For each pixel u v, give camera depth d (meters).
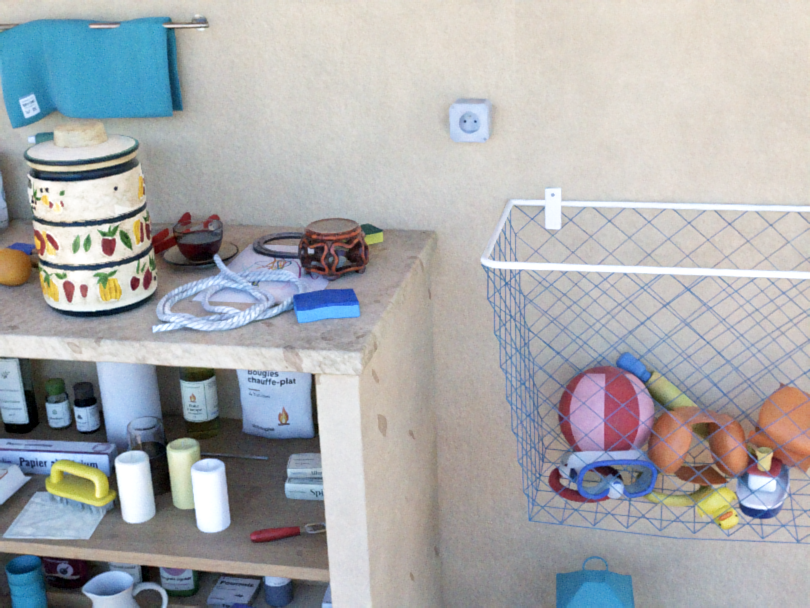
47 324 1.993
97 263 1.974
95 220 1.951
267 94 2.355
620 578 2.422
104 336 1.935
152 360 1.915
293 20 2.292
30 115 2.394
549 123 2.259
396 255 2.245
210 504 2.179
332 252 2.105
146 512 2.241
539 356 2.431
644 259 2.314
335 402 1.907
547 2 2.182
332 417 1.918
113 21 2.369
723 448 2.209
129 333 1.942
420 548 2.420
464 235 2.373
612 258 2.326
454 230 2.374
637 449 2.091
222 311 1.976
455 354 2.468
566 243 2.335
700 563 2.520
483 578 2.645
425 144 2.324
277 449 2.486
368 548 1.995
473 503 2.583
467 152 2.312
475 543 2.618
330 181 2.392
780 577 2.492
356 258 2.144
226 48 2.340
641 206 2.266
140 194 2.002
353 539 1.992
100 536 2.202
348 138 2.352
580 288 2.341
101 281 1.981
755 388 2.359
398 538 2.216
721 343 2.341
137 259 2.013
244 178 2.428
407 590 2.313
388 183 2.368
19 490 2.371
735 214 2.246
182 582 2.701
